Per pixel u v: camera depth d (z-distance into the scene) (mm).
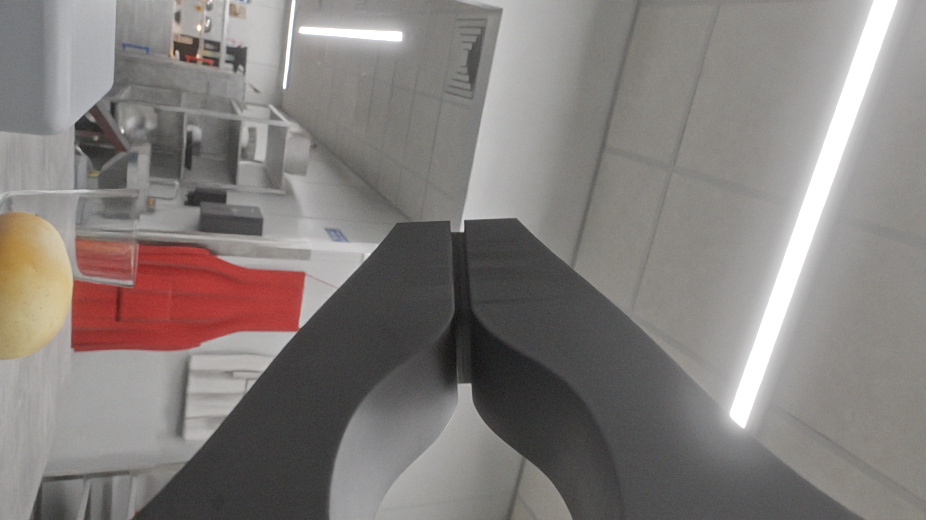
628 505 58
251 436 65
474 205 2560
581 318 78
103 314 2076
